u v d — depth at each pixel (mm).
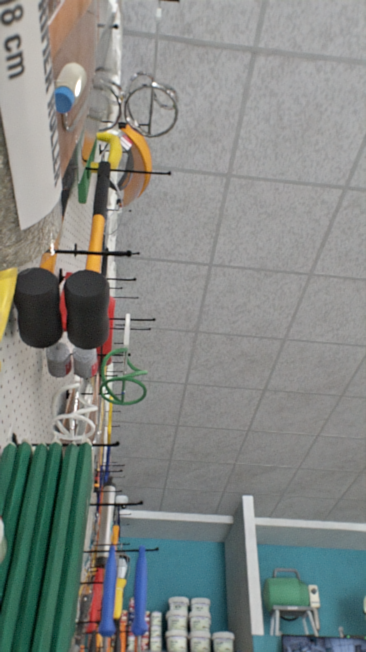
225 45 2241
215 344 3699
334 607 5962
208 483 5310
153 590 5854
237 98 2408
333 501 5594
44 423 1115
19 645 612
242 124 2499
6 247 224
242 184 2740
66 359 992
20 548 667
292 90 2380
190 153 2612
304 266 3155
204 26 2189
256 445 4738
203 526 5933
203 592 5900
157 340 3673
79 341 760
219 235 2987
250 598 4876
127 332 1180
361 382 4017
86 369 1009
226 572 6023
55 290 705
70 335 762
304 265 3149
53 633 629
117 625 2090
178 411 4339
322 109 2444
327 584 6112
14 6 160
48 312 717
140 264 3154
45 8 177
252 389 4095
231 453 4851
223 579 6012
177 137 2550
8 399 778
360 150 2592
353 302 3378
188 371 3931
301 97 2403
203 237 2999
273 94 2394
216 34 2210
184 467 5061
